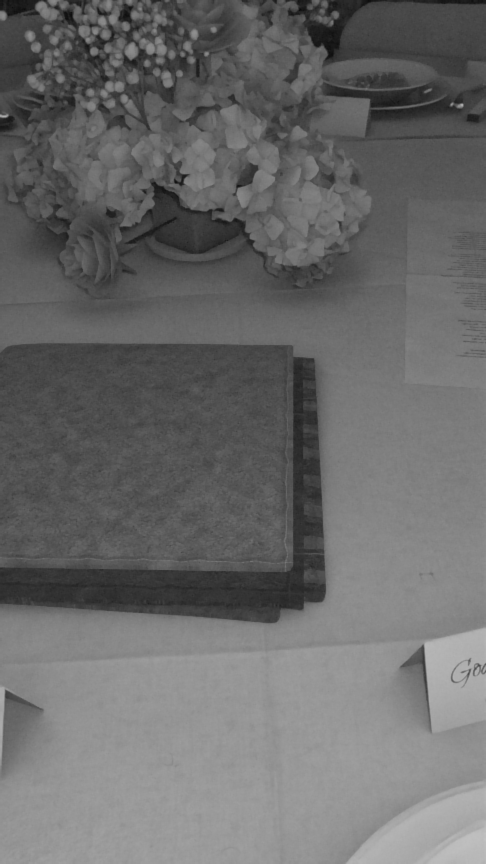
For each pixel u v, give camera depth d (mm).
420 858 354
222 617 513
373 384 716
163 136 755
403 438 654
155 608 516
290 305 832
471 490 603
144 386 694
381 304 829
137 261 922
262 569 527
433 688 441
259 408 664
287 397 676
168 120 773
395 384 715
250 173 788
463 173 1112
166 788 426
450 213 1005
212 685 475
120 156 778
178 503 576
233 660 488
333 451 643
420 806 394
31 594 518
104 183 786
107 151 779
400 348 761
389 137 1239
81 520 565
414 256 913
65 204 823
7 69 1722
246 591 516
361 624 507
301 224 774
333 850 398
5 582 527
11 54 1724
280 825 409
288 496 579
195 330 797
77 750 444
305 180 782
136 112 774
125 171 777
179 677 480
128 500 580
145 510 571
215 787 426
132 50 640
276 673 480
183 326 804
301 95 812
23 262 928
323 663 485
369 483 612
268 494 581
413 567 544
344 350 761
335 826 408
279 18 816
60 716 461
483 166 1131
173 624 511
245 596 512
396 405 690
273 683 475
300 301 838
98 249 789
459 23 1696
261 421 650
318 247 800
